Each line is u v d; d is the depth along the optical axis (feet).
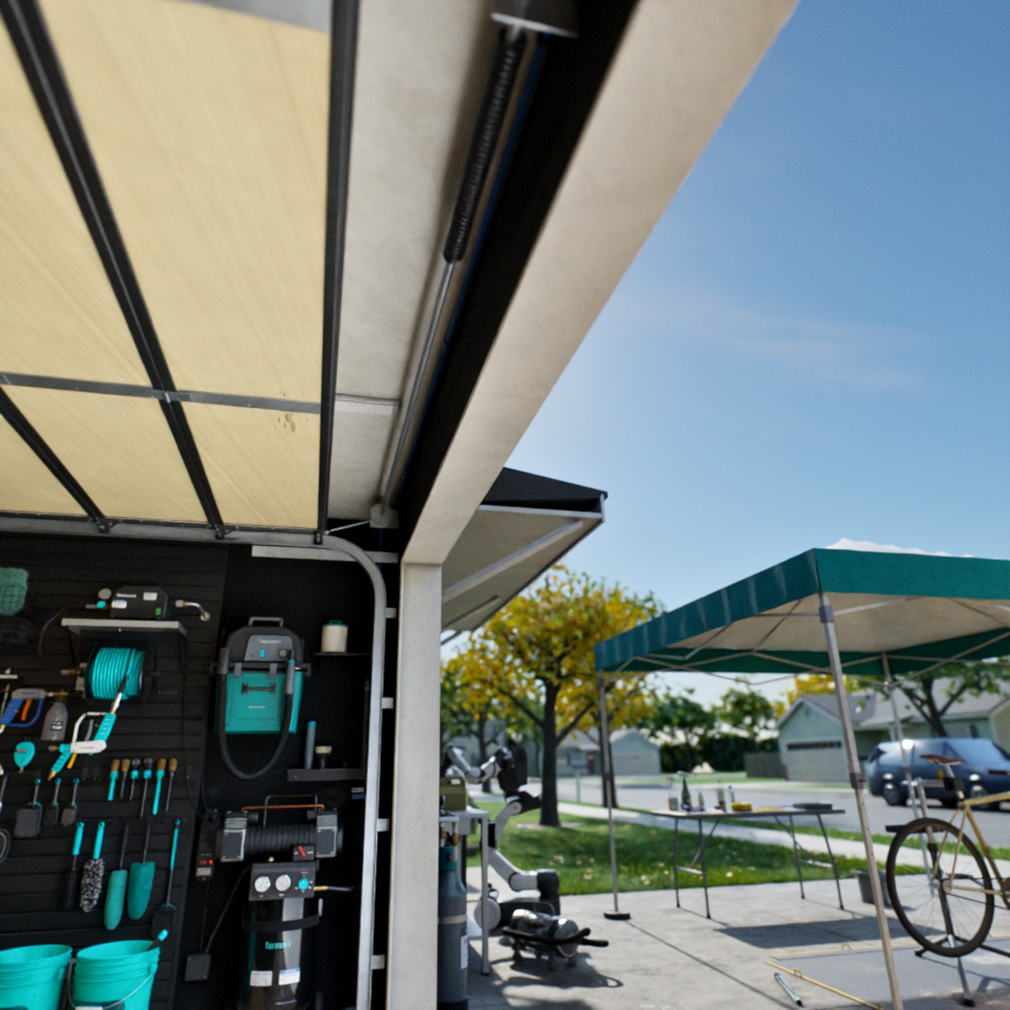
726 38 3.429
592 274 5.057
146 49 3.964
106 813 11.136
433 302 7.441
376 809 10.921
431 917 10.288
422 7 4.559
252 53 3.996
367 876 10.576
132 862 10.995
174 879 11.048
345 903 11.537
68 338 6.572
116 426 8.248
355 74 4.171
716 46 3.466
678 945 15.378
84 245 5.422
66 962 9.484
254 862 10.479
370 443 10.625
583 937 13.603
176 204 5.047
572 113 4.186
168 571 12.655
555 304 5.377
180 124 4.425
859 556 11.954
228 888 11.228
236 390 7.516
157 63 4.043
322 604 13.112
